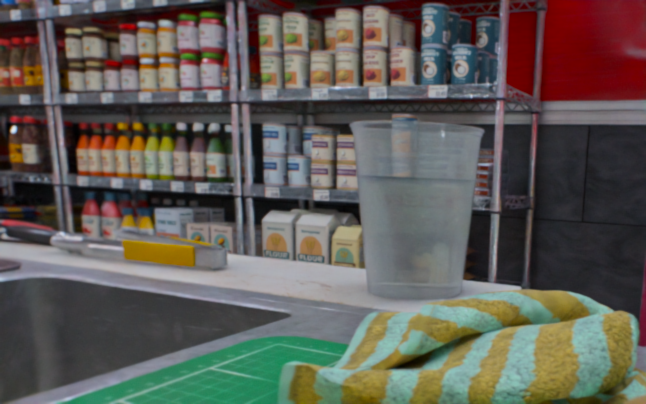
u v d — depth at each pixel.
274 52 1.825
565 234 1.891
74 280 0.530
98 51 2.125
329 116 2.147
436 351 0.274
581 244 1.876
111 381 0.283
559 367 0.218
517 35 1.843
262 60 1.835
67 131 2.481
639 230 1.800
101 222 2.287
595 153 1.811
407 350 0.252
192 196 2.486
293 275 0.585
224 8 2.027
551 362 0.220
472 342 0.267
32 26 2.417
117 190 2.654
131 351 0.516
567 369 0.217
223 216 2.271
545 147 1.868
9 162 2.867
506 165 1.741
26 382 0.542
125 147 2.147
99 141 2.207
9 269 0.545
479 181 1.622
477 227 2.005
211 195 2.443
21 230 0.723
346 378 0.228
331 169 1.834
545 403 0.240
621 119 1.756
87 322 0.533
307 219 1.893
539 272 1.947
